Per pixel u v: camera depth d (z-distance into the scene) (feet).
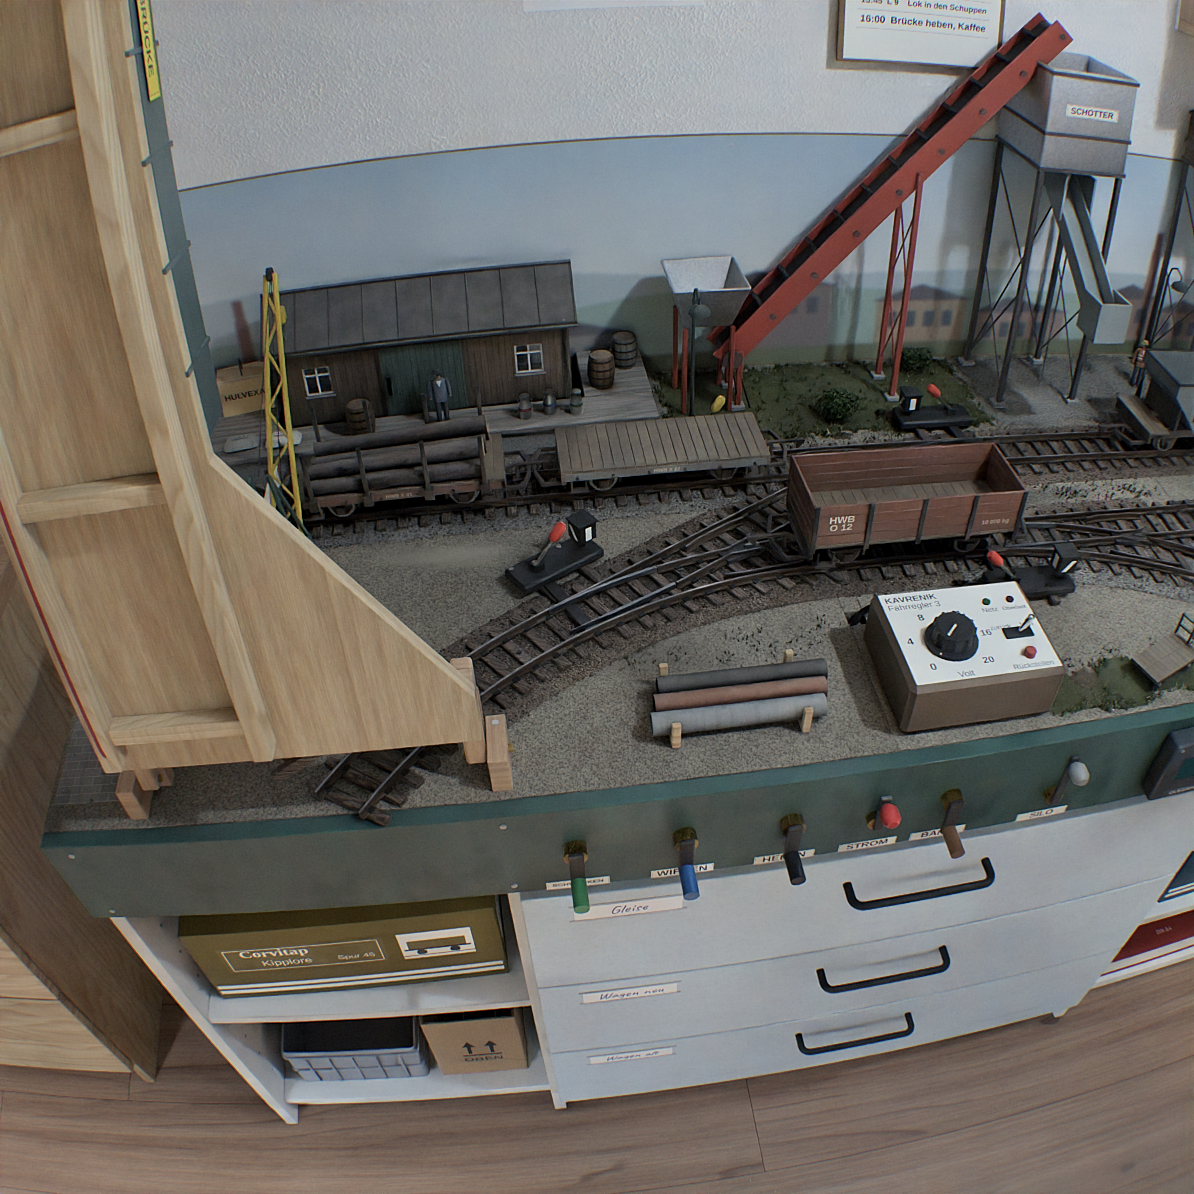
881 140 3.934
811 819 3.085
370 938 3.669
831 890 3.447
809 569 3.553
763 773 2.965
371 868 2.985
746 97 3.777
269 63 3.420
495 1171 4.588
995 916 3.820
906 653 2.996
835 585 3.527
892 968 3.999
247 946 3.610
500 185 3.916
